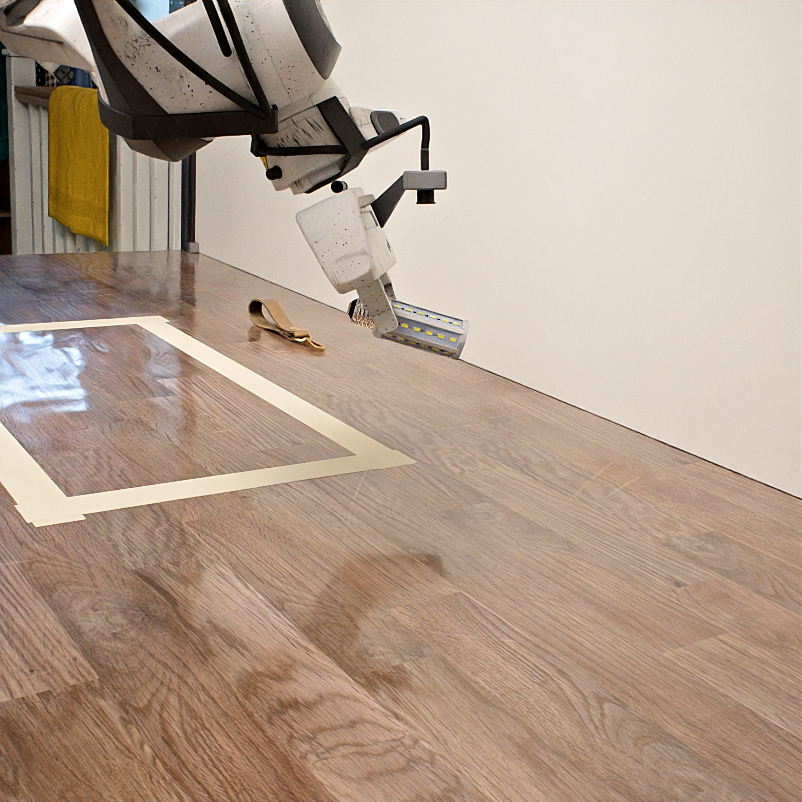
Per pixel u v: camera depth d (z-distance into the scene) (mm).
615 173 1106
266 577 744
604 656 671
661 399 1085
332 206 869
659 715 612
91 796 513
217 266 1867
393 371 1282
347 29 1496
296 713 590
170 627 670
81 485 881
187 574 741
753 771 567
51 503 841
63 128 2848
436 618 704
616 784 548
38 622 666
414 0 1361
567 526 865
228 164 1849
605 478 978
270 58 813
